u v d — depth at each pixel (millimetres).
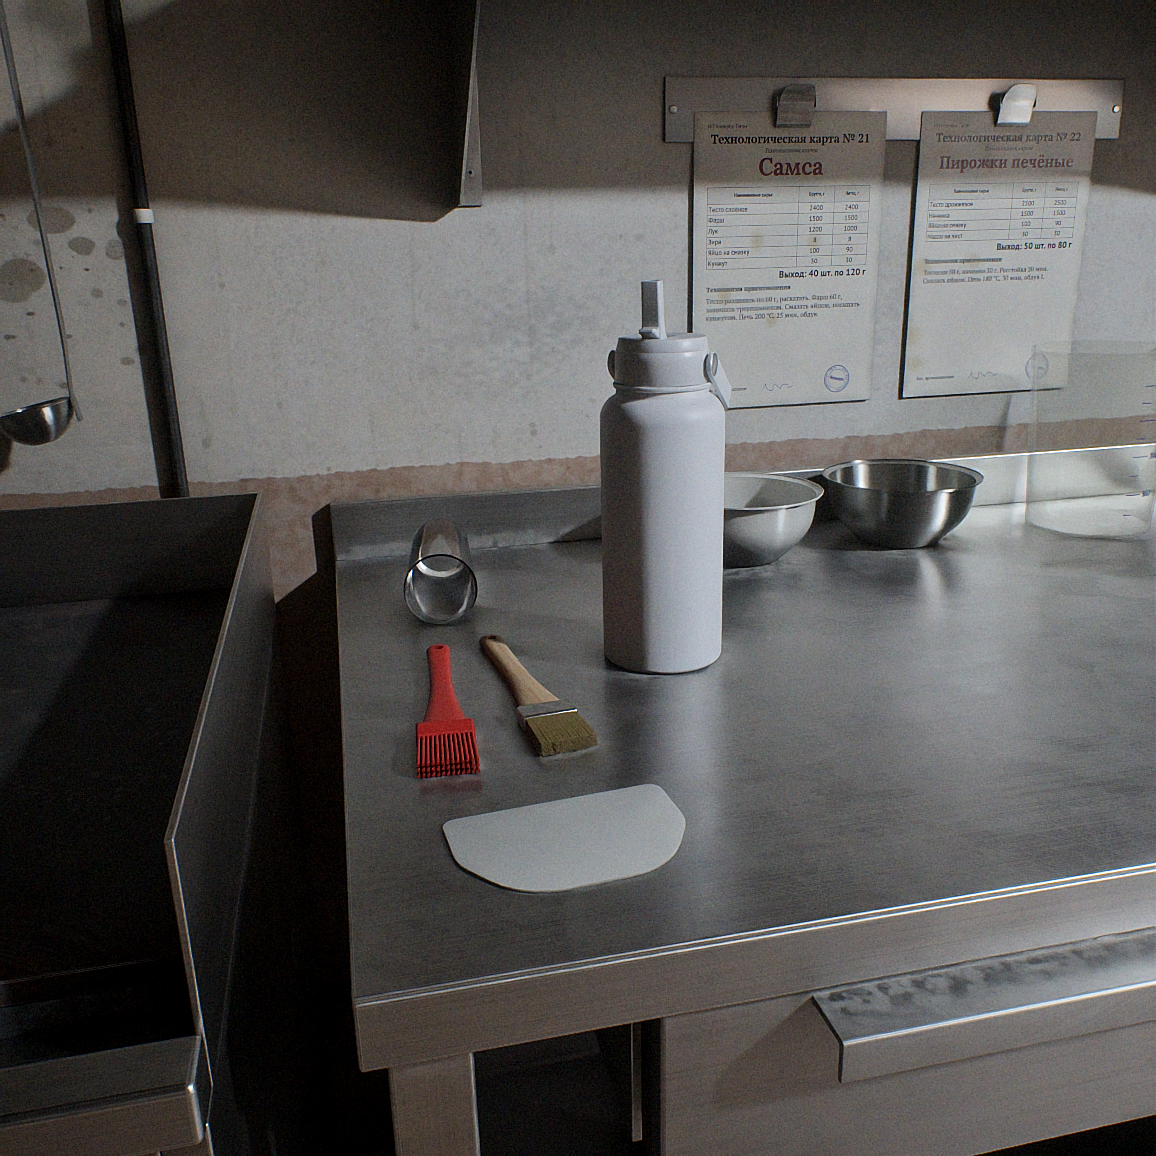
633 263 1087
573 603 945
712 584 777
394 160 1008
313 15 958
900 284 1158
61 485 1027
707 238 1092
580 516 1136
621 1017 489
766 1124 542
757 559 1020
